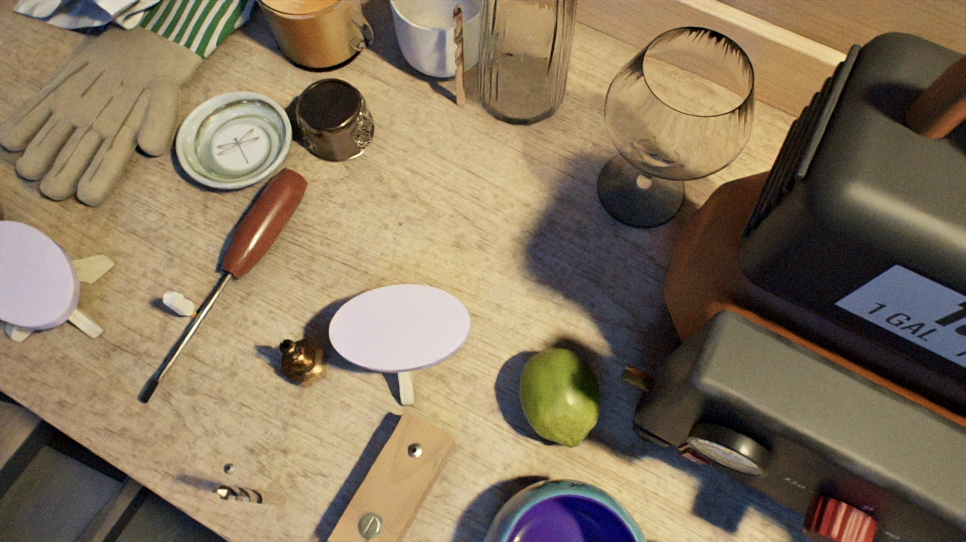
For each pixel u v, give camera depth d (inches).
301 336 19.59
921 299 10.95
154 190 21.39
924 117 10.37
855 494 13.16
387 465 17.01
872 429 12.34
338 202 21.32
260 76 23.17
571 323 19.87
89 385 18.95
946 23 18.26
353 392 18.98
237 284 20.19
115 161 20.77
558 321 19.88
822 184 10.52
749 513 17.88
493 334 19.70
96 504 46.32
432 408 18.84
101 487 46.75
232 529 17.54
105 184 20.60
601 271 20.53
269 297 20.04
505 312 19.97
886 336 12.44
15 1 24.30
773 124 22.71
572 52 23.77
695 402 13.42
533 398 17.12
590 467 18.28
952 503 11.86
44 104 21.41
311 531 17.55
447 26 23.63
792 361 12.82
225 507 17.75
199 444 18.36
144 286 20.12
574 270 20.53
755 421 12.63
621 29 23.51
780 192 11.82
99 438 18.39
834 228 10.65
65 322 19.65
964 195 10.22
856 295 11.79
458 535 17.56
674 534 17.65
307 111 20.82
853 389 12.63
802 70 21.05
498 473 18.18
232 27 22.97
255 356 19.34
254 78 23.14
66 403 18.74
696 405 13.54
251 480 18.02
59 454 47.56
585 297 20.19
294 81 23.11
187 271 20.33
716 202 15.71
